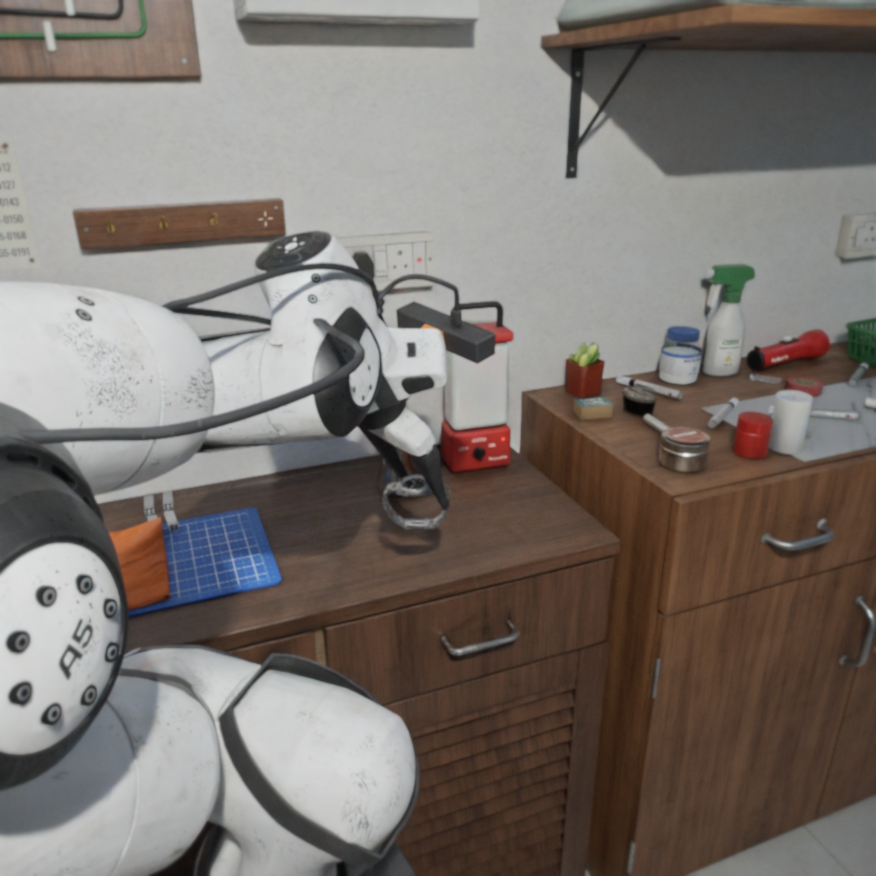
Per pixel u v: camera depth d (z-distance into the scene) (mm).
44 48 957
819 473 1123
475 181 1253
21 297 330
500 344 1239
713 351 1485
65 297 352
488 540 1104
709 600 1141
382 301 754
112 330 358
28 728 240
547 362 1440
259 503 1215
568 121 1270
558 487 1253
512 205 1293
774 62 1374
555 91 1245
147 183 1077
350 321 626
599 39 1060
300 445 1317
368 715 518
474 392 1256
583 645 1158
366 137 1163
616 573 1225
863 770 1519
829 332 1684
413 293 1287
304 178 1152
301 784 485
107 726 365
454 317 797
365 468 1326
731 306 1452
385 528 1139
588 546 1086
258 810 493
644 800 1278
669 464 1125
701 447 1104
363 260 1181
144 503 1200
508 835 1270
